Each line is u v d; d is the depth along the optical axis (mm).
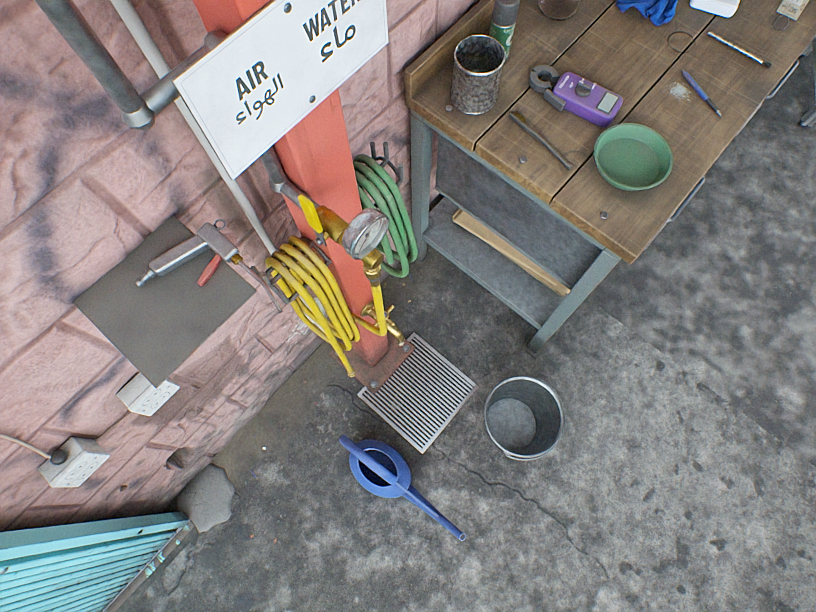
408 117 1271
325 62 568
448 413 1765
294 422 1764
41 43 524
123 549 1374
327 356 1839
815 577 1585
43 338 793
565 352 1830
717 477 1684
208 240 793
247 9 449
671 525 1638
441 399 1781
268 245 1072
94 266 772
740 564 1600
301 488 1694
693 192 1193
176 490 1655
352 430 1752
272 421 1768
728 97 1112
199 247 791
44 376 846
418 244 1814
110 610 1581
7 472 934
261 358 1494
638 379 1795
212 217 919
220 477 1697
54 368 851
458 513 1661
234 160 555
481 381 1801
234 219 979
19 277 682
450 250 1710
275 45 496
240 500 1687
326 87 598
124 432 1160
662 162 1032
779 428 1733
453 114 1109
